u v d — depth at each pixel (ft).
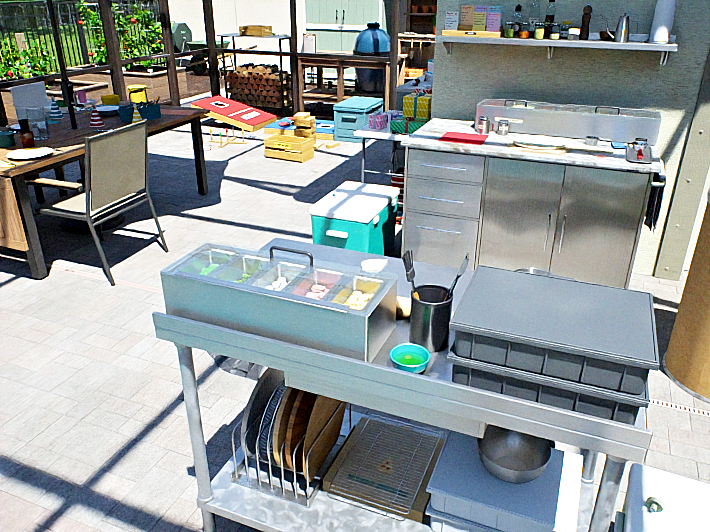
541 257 11.047
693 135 11.385
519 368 4.158
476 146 10.823
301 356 4.711
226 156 21.136
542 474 5.797
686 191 11.821
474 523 5.616
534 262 11.138
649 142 10.894
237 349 4.952
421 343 4.852
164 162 20.431
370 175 19.191
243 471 6.599
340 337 4.606
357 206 12.315
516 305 4.403
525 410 4.120
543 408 4.059
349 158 20.972
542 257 11.040
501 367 4.187
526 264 11.213
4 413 8.707
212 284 4.869
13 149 12.632
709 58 10.800
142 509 7.145
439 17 12.338
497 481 5.714
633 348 3.898
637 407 3.953
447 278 6.078
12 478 7.578
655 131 10.785
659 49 10.501
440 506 5.712
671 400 9.031
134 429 8.405
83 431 8.365
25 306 11.513
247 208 16.440
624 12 11.069
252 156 21.153
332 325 4.589
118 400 8.979
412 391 4.432
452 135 11.556
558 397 4.134
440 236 11.657
